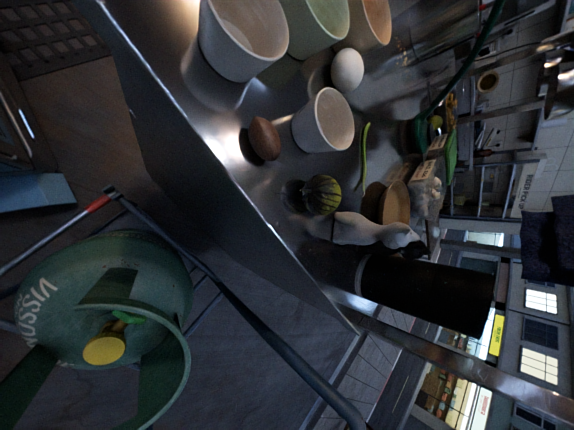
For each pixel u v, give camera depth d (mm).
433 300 240
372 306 398
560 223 292
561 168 1744
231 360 1047
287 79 170
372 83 276
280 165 184
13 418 147
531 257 317
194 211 501
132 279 256
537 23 1190
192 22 107
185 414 871
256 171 167
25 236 440
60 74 433
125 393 671
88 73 474
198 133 127
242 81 136
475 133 1808
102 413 615
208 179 216
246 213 195
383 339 331
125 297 198
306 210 220
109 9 79
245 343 1106
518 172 1886
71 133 477
